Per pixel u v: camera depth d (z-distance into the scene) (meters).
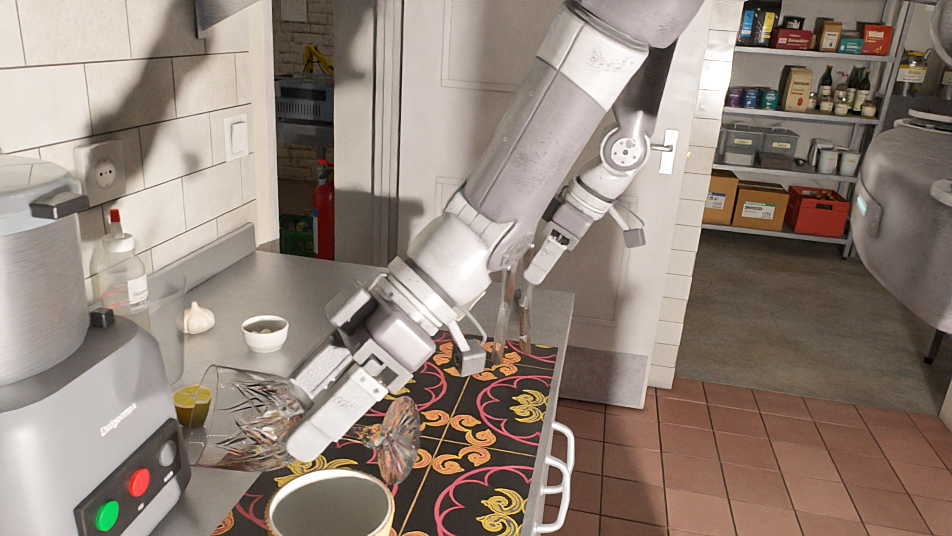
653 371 2.850
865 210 0.504
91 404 0.566
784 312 3.743
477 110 2.415
